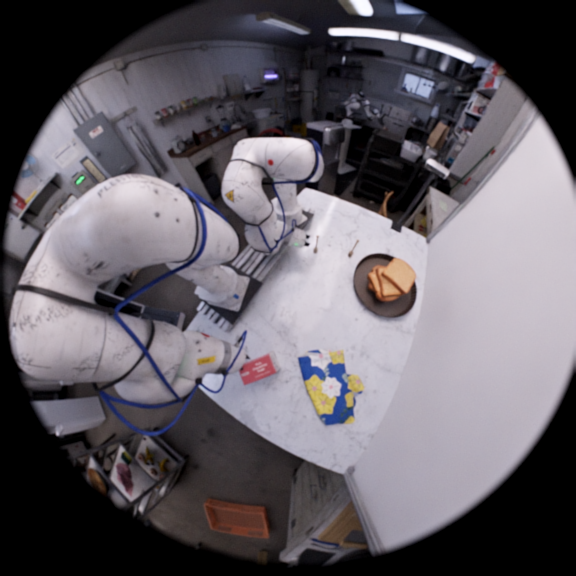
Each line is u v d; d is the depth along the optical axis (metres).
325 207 0.736
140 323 0.124
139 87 0.621
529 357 0.084
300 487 0.538
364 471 0.234
